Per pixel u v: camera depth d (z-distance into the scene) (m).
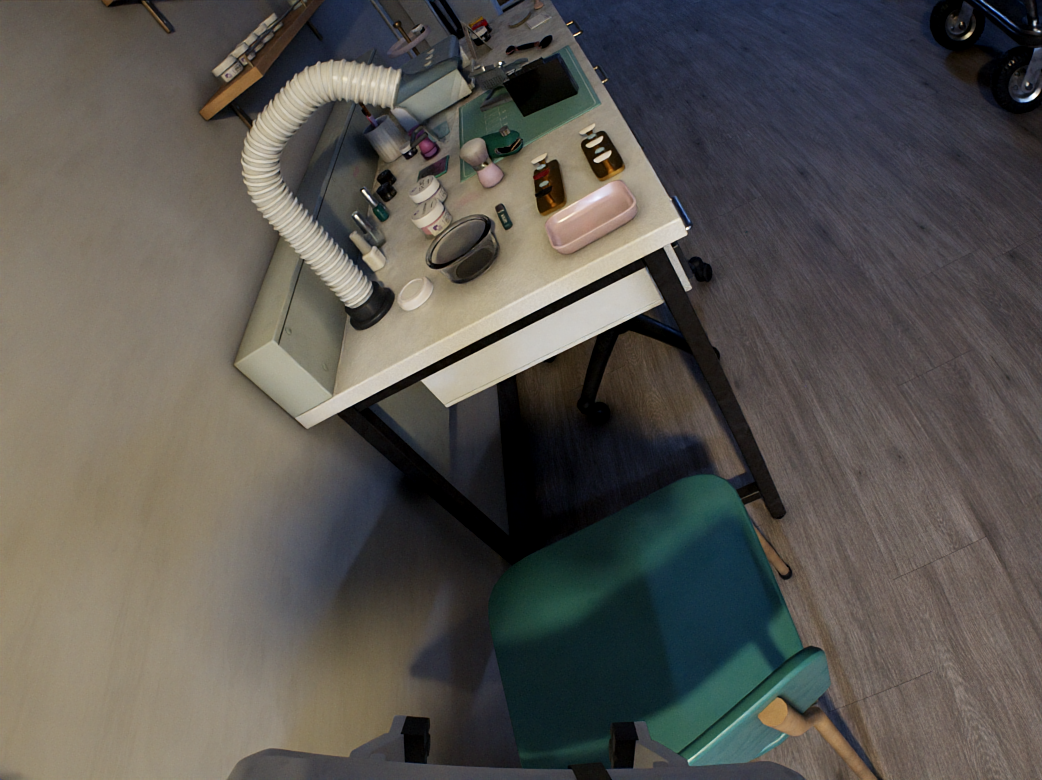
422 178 1.150
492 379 1.011
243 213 1.041
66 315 0.637
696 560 0.811
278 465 0.869
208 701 0.595
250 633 0.691
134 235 0.784
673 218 0.770
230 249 0.970
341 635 0.826
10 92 0.651
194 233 0.902
